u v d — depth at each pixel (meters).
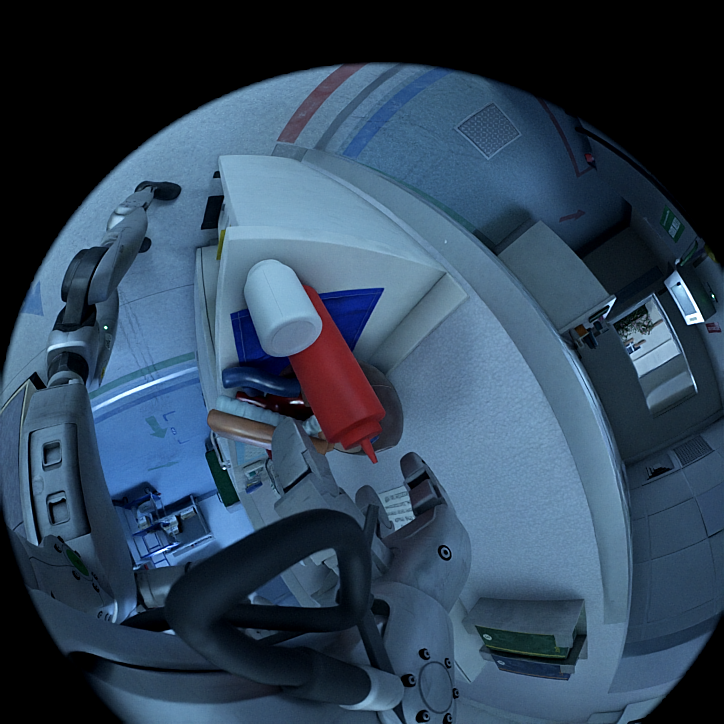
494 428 0.334
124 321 0.544
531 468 0.306
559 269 1.089
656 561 0.721
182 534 3.492
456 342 0.330
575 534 0.268
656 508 1.095
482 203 0.862
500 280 0.241
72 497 0.077
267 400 0.305
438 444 0.427
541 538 0.318
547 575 0.319
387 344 0.412
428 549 0.102
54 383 0.080
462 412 0.368
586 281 0.979
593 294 0.986
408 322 0.361
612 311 1.621
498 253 1.367
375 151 0.432
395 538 0.134
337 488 0.111
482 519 0.403
